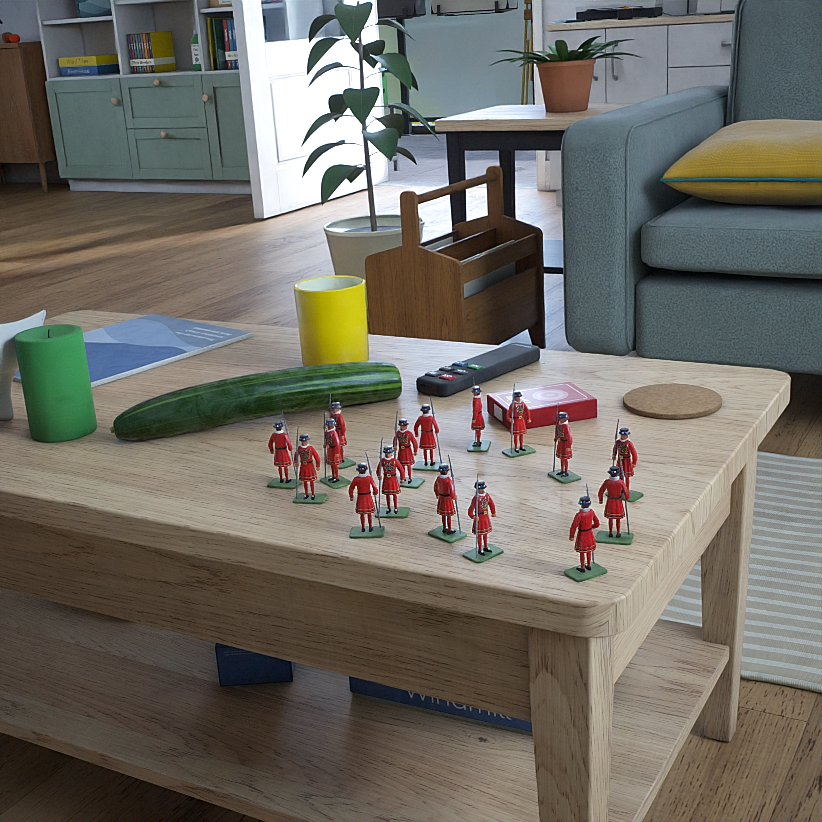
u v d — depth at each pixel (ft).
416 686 3.066
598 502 3.063
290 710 3.987
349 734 3.832
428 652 3.009
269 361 4.538
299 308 4.309
